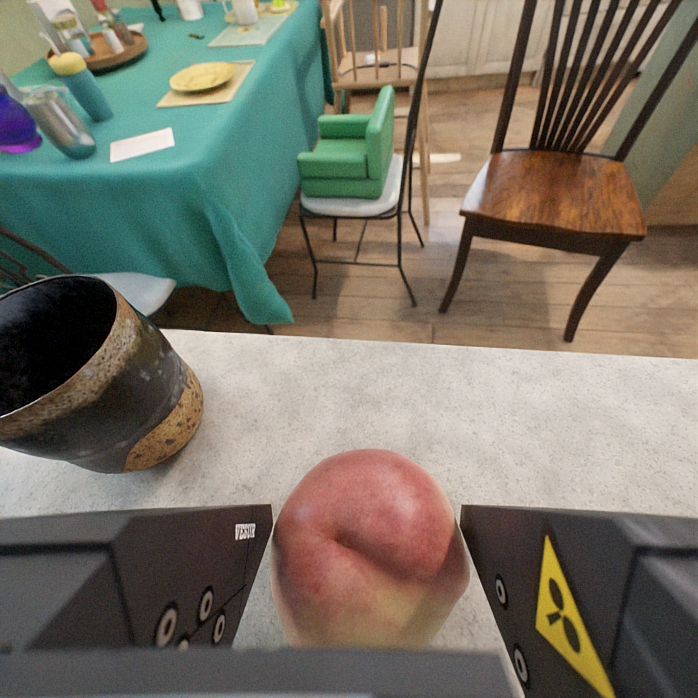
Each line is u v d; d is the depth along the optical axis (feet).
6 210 2.907
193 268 3.170
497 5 6.897
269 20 4.227
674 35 4.288
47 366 0.612
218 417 0.740
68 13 3.754
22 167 2.625
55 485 0.692
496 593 0.327
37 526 0.178
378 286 4.975
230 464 0.680
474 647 0.497
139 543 0.187
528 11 3.213
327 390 0.751
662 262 4.716
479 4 6.894
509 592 0.298
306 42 4.327
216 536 0.283
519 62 3.450
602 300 4.462
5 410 0.535
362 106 8.350
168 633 0.212
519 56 3.419
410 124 2.836
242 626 0.536
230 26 4.242
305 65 4.367
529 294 4.633
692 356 3.915
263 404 0.747
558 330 4.274
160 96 3.262
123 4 5.665
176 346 0.861
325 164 3.378
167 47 4.070
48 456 0.495
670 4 2.971
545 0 6.777
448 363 0.759
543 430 0.658
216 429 0.725
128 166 2.518
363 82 4.235
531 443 0.646
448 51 7.546
